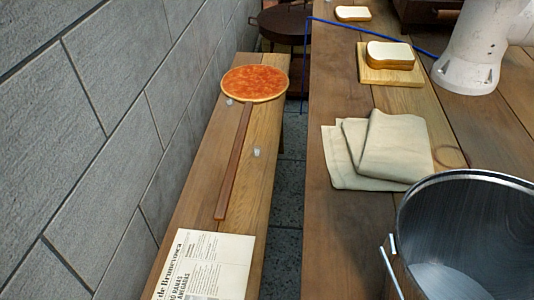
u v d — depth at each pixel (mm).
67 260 583
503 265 402
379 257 472
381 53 829
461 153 626
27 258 494
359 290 438
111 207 709
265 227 853
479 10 670
